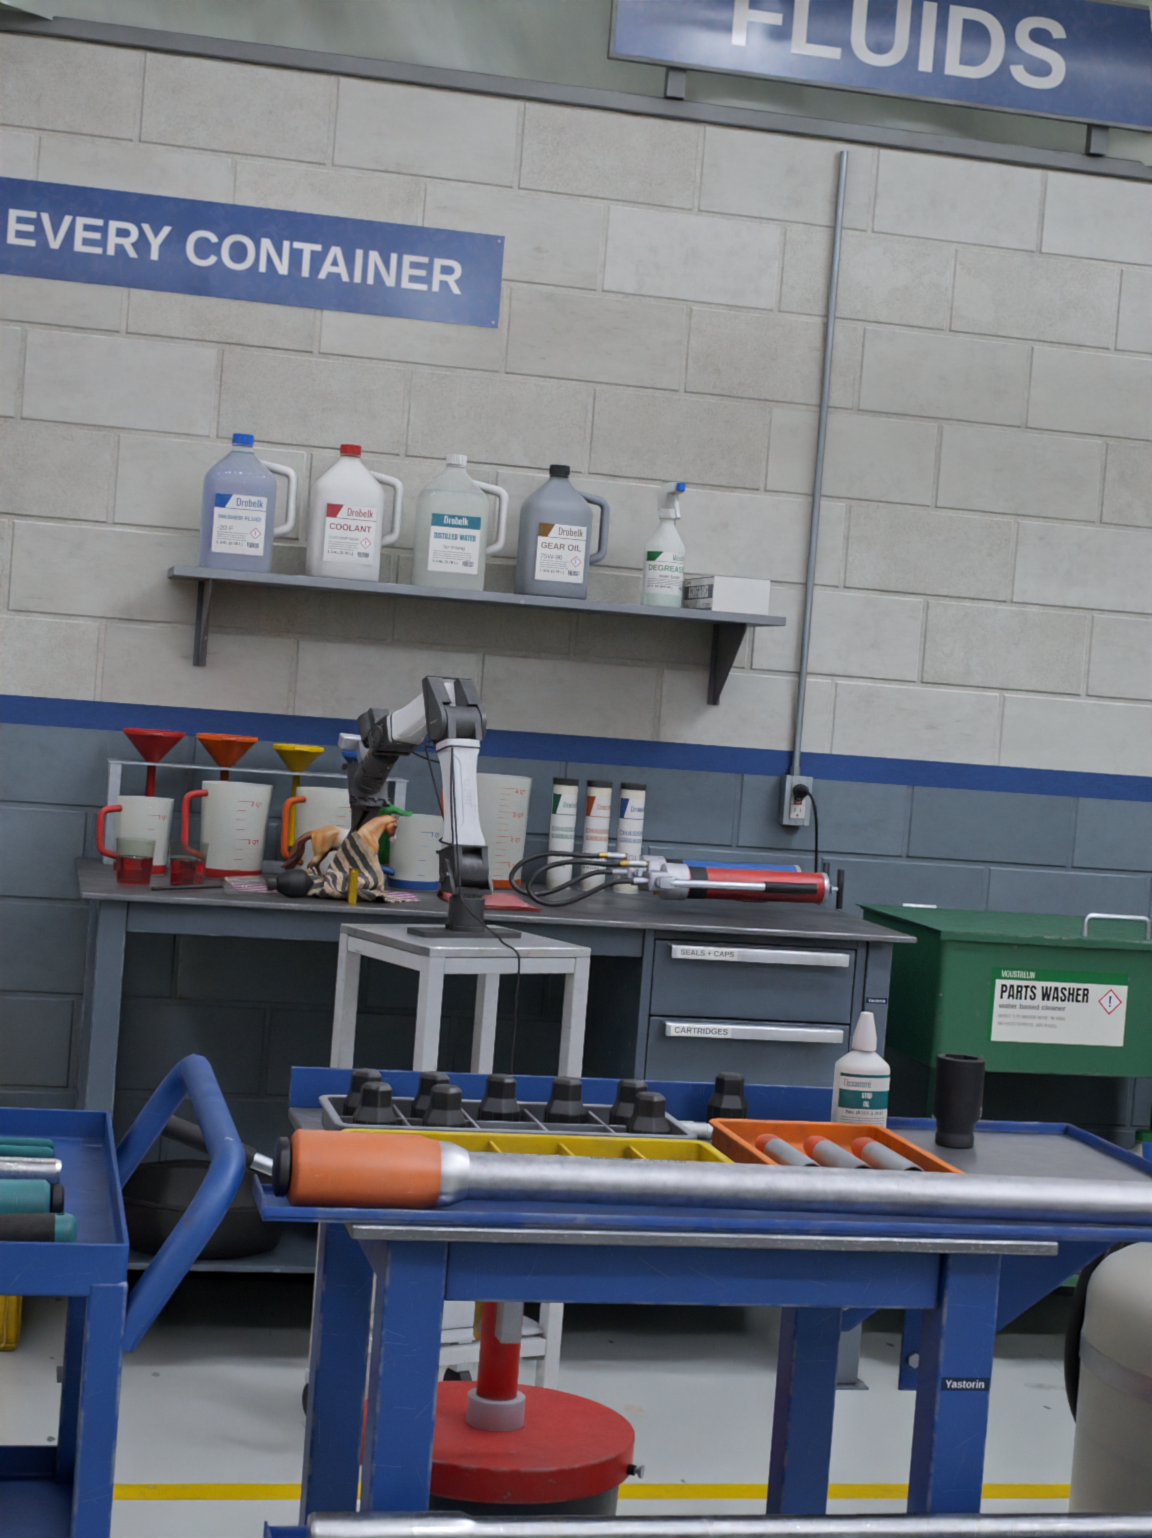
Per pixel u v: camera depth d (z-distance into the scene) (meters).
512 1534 1.897
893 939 4.654
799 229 5.340
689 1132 2.226
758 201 5.315
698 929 4.566
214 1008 5.138
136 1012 5.102
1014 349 5.465
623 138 5.241
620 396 5.268
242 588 5.107
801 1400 2.411
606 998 4.850
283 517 5.119
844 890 5.439
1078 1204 2.041
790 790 5.347
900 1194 2.004
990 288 5.445
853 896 5.445
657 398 5.286
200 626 5.087
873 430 5.400
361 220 5.122
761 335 5.332
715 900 5.161
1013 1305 2.266
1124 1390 2.651
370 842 4.684
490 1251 1.953
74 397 5.011
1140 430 5.542
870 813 5.444
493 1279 1.954
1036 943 4.856
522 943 4.126
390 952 4.074
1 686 5.007
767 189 5.318
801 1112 2.480
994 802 5.509
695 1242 1.944
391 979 5.220
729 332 5.315
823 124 5.326
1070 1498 2.785
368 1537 1.868
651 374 5.281
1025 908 5.538
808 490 5.373
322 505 4.963
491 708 5.239
